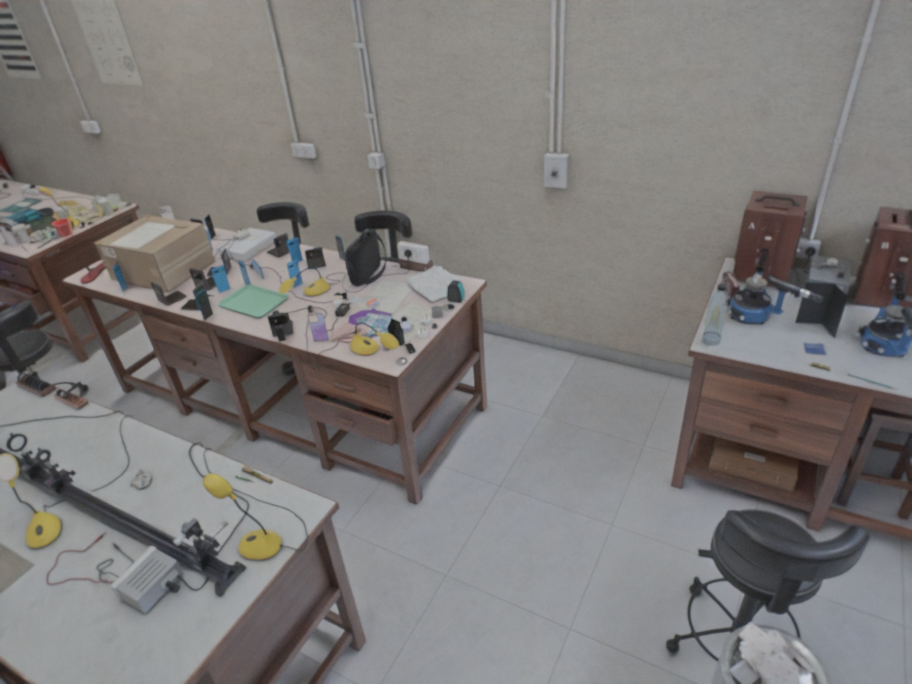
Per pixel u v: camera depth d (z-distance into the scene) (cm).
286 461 363.6
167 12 434.4
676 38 294.3
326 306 329.1
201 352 348.8
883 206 290.8
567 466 342.4
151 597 190.6
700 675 247.9
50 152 597.5
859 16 258.2
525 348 433.1
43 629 189.6
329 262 369.6
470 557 300.7
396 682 255.6
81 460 248.9
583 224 369.5
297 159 450.4
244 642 202.2
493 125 362.9
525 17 321.8
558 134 344.7
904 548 285.4
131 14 451.6
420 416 317.4
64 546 214.7
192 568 198.7
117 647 182.9
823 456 273.3
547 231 383.7
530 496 327.9
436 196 409.4
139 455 248.5
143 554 199.2
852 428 259.5
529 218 384.9
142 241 355.8
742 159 308.9
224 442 380.6
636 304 381.5
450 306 317.7
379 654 265.8
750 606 239.0
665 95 310.0
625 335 397.4
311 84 408.9
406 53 364.6
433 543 309.0
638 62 307.7
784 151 298.2
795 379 257.2
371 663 262.9
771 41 277.2
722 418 287.7
